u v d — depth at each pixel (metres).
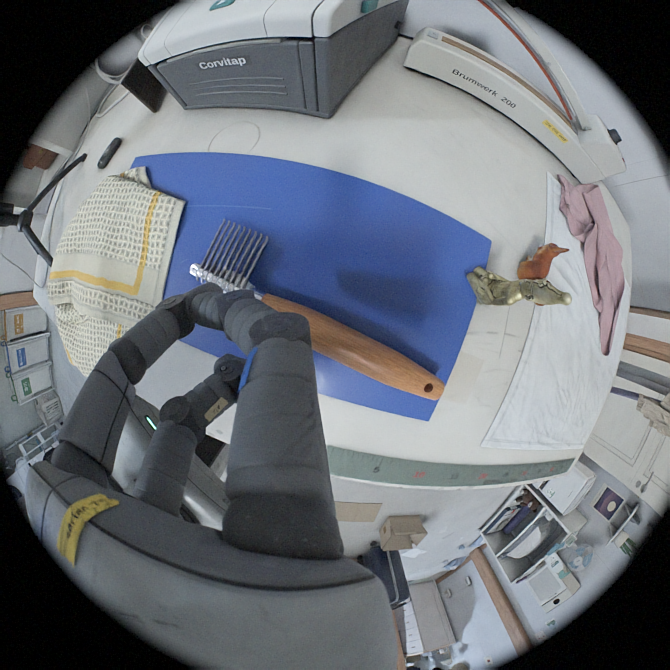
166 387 0.182
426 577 1.416
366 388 0.186
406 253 0.171
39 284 0.138
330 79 0.095
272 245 0.165
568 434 0.223
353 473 0.204
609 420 0.705
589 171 0.121
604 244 0.146
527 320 0.188
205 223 0.158
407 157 0.159
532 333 0.189
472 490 1.138
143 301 0.160
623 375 0.305
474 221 0.171
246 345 0.065
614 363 0.213
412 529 1.001
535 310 0.185
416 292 0.176
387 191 0.162
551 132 0.117
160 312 0.076
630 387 0.593
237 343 0.071
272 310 0.073
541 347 0.192
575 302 0.187
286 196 0.159
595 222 0.137
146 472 0.050
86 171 0.121
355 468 0.203
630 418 0.517
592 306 0.190
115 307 0.147
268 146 0.152
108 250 0.131
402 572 0.880
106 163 0.125
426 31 0.072
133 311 0.157
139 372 0.061
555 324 0.189
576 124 0.086
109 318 0.145
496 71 0.084
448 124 0.152
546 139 0.134
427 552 1.268
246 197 0.157
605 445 0.659
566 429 0.220
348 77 0.113
